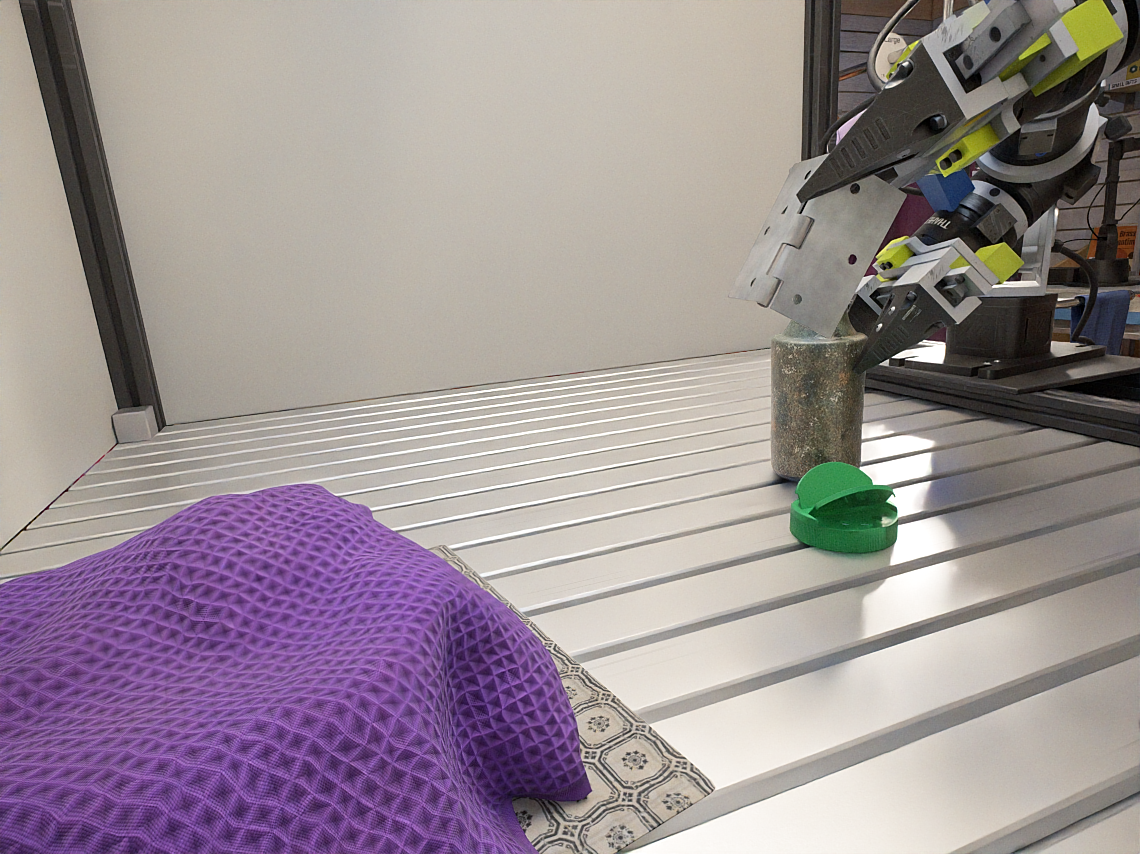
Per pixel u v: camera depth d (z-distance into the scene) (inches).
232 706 6.79
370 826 6.25
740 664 12.38
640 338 43.48
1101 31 10.71
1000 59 10.83
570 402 34.36
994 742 10.14
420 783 6.67
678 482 21.95
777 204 14.69
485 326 39.77
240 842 5.65
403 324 38.11
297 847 5.84
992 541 16.64
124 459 29.03
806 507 17.36
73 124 30.04
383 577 8.84
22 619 8.46
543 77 37.80
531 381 40.55
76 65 29.38
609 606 14.67
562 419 31.03
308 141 34.46
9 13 27.08
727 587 15.14
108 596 8.45
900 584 14.80
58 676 7.34
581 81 38.58
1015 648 12.33
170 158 32.58
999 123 12.64
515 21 36.65
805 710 11.08
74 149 30.25
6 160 24.65
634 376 40.05
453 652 8.88
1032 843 8.99
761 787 9.83
